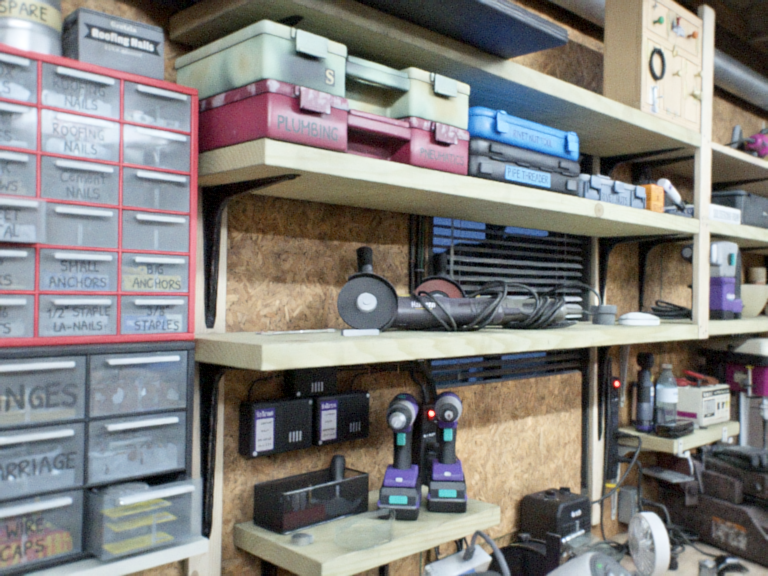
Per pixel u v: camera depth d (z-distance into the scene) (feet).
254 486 4.504
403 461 4.843
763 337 10.766
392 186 4.102
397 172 4.058
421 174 4.194
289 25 3.813
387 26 3.995
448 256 6.013
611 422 7.499
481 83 4.859
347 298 4.703
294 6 3.605
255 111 3.490
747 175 8.723
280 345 3.514
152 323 3.575
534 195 4.978
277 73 3.469
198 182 4.072
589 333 5.489
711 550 7.381
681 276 8.862
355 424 4.999
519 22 4.108
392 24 4.022
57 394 3.131
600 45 7.496
